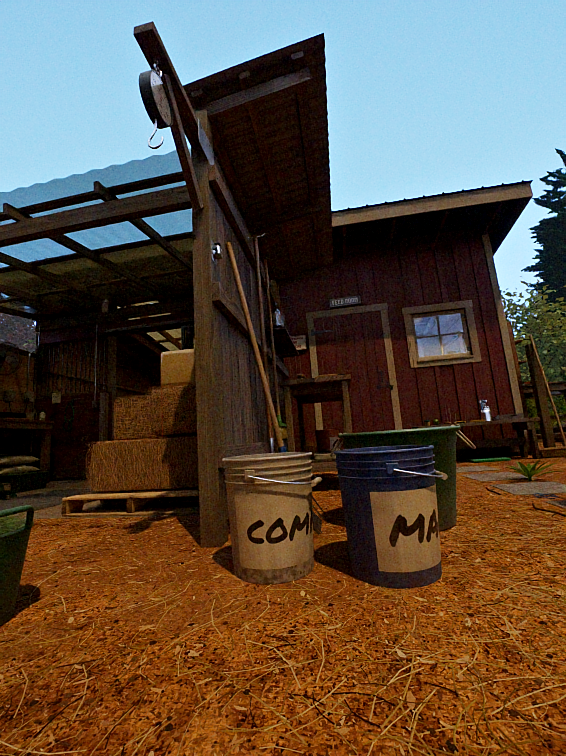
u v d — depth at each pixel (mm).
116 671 623
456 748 419
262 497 1006
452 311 4485
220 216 1798
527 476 2506
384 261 4723
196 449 2259
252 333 1733
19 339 18187
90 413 5146
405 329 4509
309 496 1085
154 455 2295
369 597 852
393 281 4656
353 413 4454
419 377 4382
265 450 2165
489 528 1339
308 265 3759
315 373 4624
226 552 1289
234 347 1830
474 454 4142
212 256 1592
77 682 594
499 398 4176
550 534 1203
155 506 2385
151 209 2418
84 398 5205
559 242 15994
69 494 3251
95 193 2382
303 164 2373
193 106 1796
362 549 952
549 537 1176
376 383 4464
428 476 952
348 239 4822
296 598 877
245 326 1956
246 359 2064
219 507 1387
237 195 2448
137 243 3398
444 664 582
